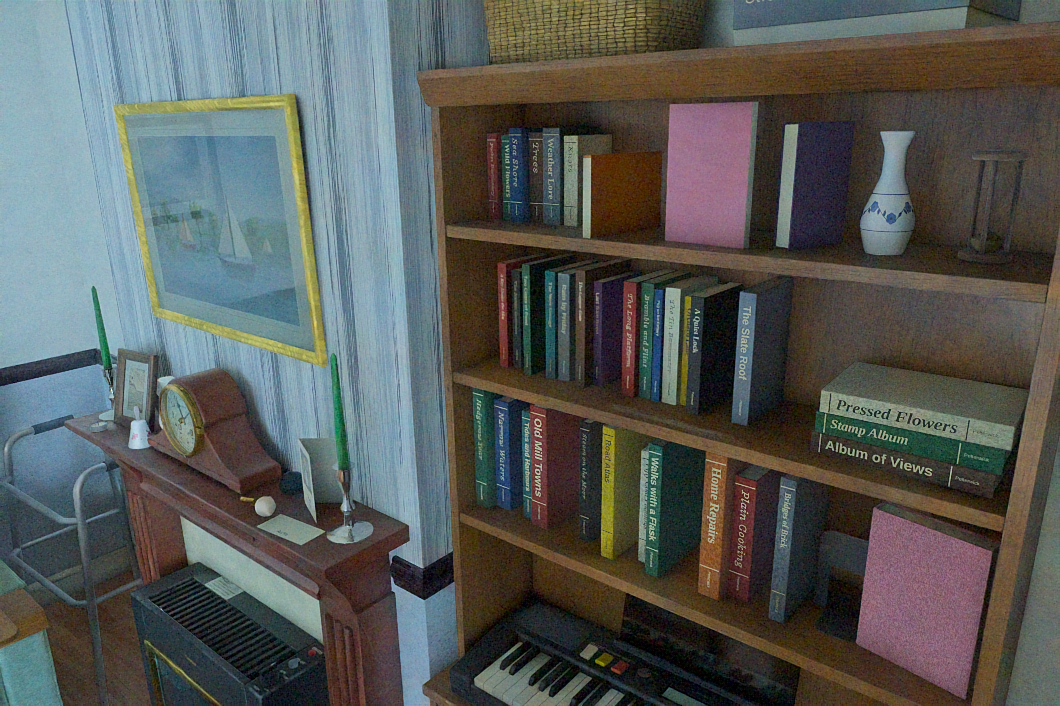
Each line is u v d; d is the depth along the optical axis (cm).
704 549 117.1
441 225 130.3
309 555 140.6
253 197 156.1
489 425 142.8
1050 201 93.1
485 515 144.6
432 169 134.9
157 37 168.2
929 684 99.7
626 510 129.7
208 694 180.9
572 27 106.5
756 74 89.0
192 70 162.3
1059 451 101.1
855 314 111.1
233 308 173.2
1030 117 92.4
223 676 173.6
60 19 259.2
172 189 176.9
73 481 310.2
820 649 106.7
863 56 80.9
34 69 275.0
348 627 154.8
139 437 188.5
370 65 127.1
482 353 143.1
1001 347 100.1
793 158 96.6
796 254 96.7
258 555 172.9
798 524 109.2
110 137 194.1
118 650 282.0
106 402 314.5
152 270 194.4
